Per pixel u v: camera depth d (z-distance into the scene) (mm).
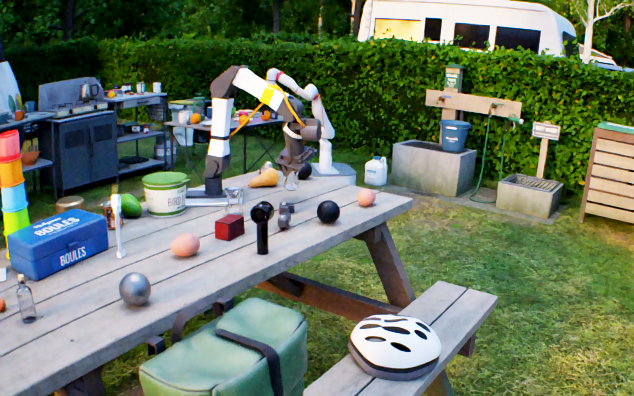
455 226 4144
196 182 4651
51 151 3839
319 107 3932
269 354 822
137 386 1888
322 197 1918
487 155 5530
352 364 1473
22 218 1144
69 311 972
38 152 3652
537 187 4985
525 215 4619
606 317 2883
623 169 4335
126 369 1970
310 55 6043
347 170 4290
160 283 1152
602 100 4740
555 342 2585
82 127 3891
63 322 928
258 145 6437
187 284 1164
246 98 6628
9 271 1085
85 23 10864
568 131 5025
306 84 6224
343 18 30049
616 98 4783
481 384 2200
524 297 3049
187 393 712
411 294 1915
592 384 2254
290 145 1697
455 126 4845
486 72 5265
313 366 2173
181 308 1064
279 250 1411
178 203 1584
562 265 3568
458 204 4755
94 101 4252
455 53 5299
